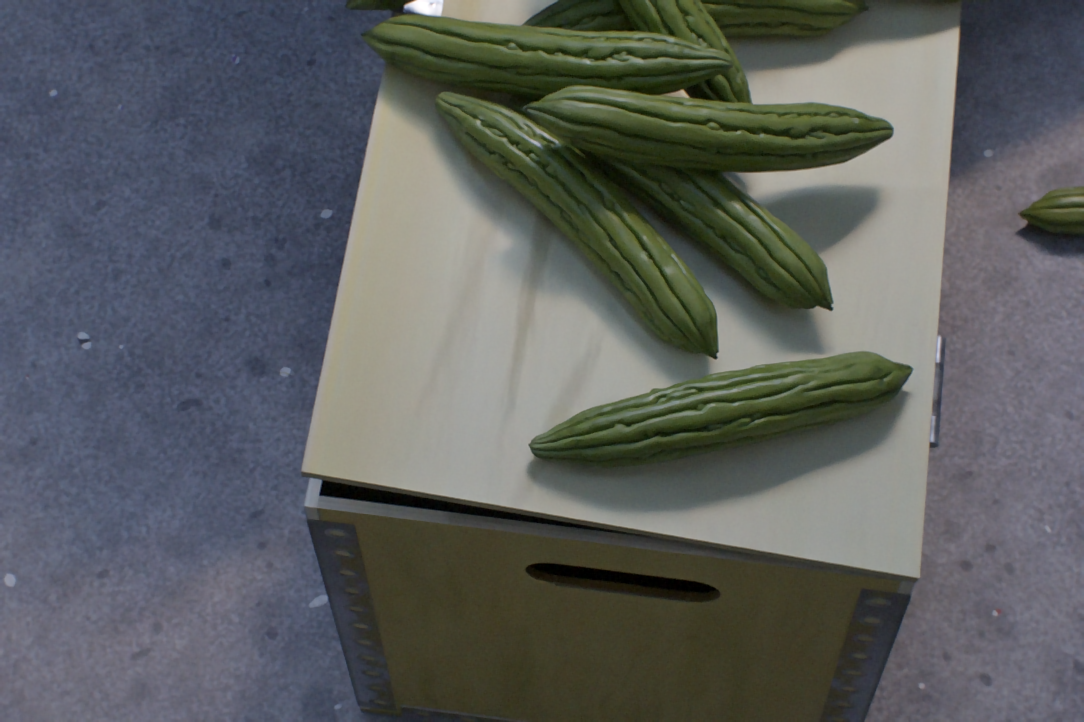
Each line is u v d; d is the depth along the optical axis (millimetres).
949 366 1525
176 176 1600
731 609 1171
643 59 1126
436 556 1162
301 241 1575
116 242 1577
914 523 1108
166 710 1427
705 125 1116
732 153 1122
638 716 1354
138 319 1550
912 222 1181
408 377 1113
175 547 1476
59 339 1545
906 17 1236
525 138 1135
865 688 1249
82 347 1542
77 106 1627
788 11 1197
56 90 1634
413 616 1250
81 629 1452
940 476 1489
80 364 1536
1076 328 1536
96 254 1573
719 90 1149
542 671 1304
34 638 1450
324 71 1637
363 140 1611
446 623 1253
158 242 1577
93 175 1602
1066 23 1645
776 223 1133
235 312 1552
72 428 1515
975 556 1464
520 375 1120
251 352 1538
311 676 1436
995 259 1560
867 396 1107
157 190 1595
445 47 1151
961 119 1610
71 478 1499
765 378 1094
